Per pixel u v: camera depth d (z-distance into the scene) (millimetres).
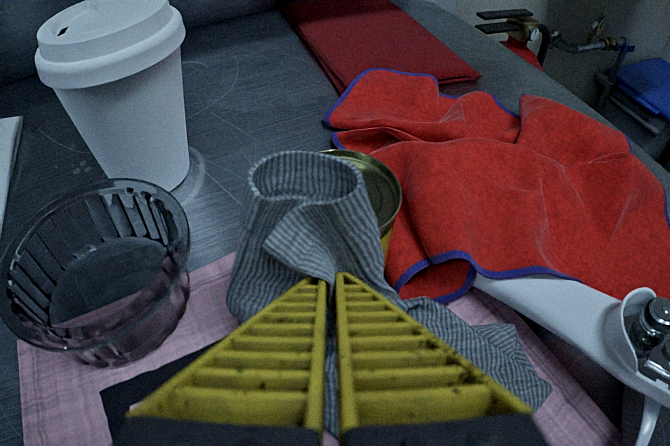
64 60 184
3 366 191
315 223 155
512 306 204
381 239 177
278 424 77
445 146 245
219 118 344
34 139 331
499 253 213
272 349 102
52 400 181
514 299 200
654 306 155
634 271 237
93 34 183
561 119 296
